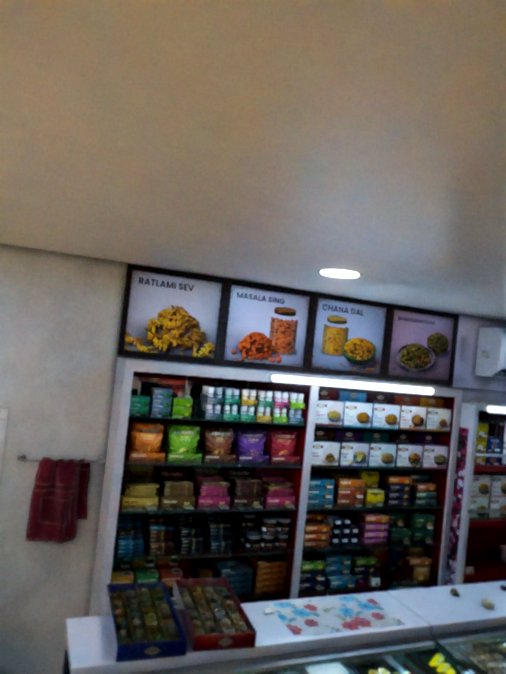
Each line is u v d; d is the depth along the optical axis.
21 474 2.925
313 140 1.077
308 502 3.298
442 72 0.783
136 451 2.930
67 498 2.912
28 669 2.950
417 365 3.895
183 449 3.013
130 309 3.122
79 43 0.806
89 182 1.542
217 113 0.999
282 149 1.142
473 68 0.765
